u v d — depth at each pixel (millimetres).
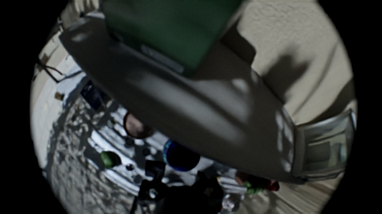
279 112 149
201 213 64
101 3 62
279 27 74
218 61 115
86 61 53
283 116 155
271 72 143
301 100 136
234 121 94
